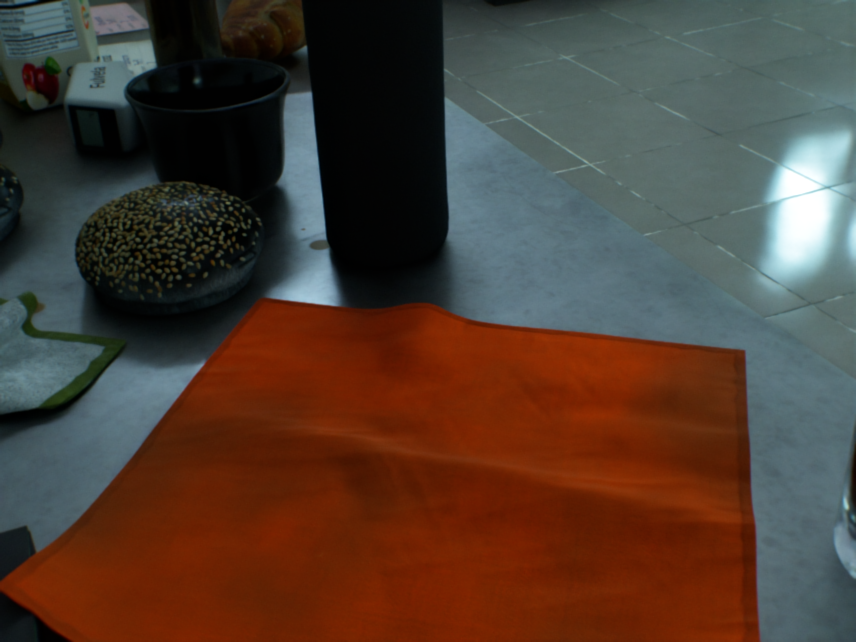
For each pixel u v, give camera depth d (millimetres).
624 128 3029
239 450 429
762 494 400
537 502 390
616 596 357
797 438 429
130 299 525
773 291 2193
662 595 357
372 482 407
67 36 791
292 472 417
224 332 517
